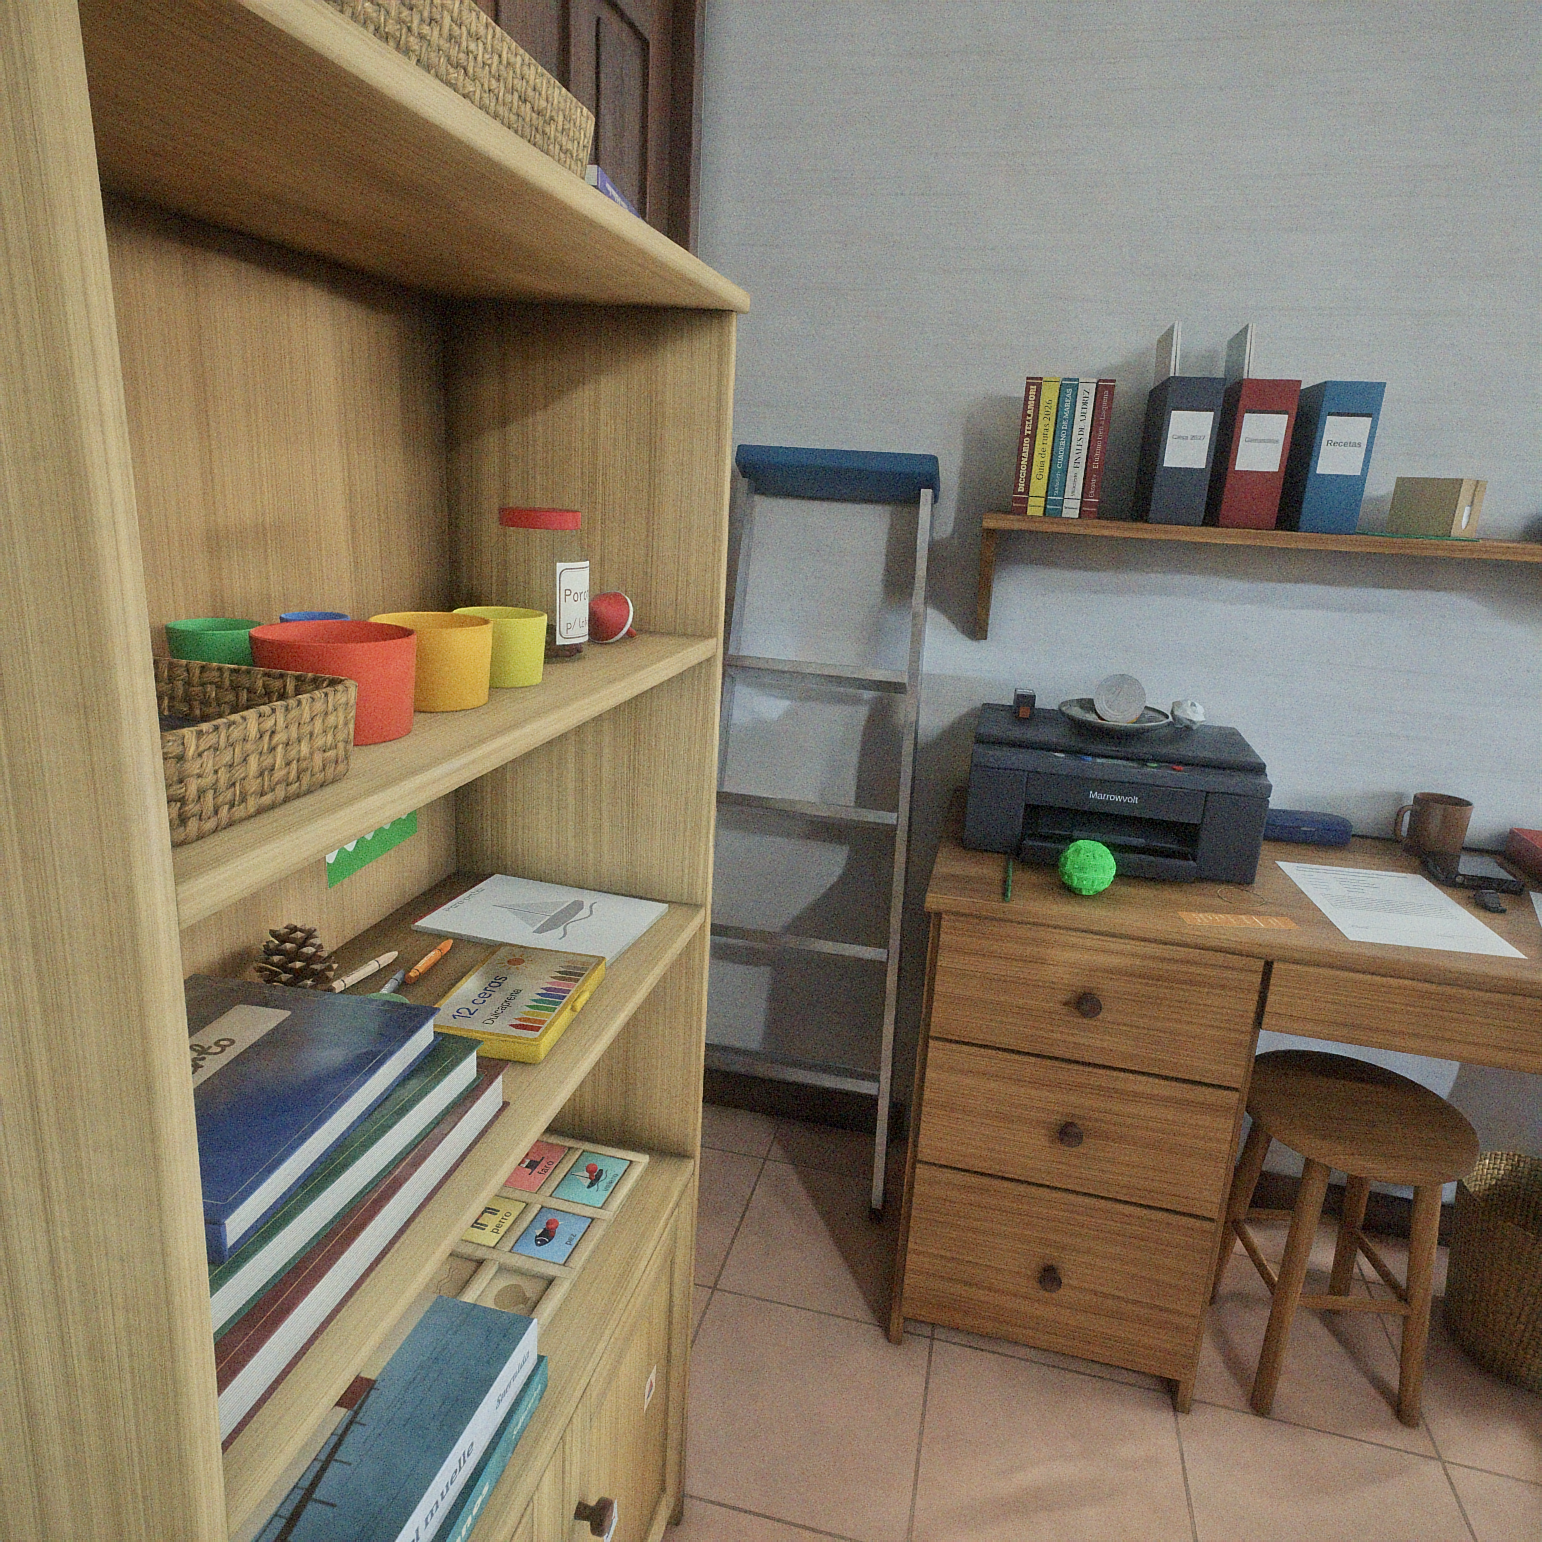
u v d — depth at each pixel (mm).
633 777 1131
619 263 797
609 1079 1232
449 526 1109
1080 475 1627
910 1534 1380
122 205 692
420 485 1050
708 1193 1987
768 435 1906
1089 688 1887
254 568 840
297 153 557
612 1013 913
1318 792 1844
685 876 1146
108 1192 420
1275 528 1646
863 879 2072
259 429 829
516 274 875
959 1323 1612
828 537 1926
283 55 418
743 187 1815
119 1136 411
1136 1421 1566
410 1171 648
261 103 479
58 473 346
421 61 520
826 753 2026
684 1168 1211
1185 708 1732
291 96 467
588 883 1175
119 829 376
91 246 335
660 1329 1192
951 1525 1395
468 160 546
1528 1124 1903
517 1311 992
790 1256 1842
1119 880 1557
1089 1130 1488
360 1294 598
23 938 398
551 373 1045
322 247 817
